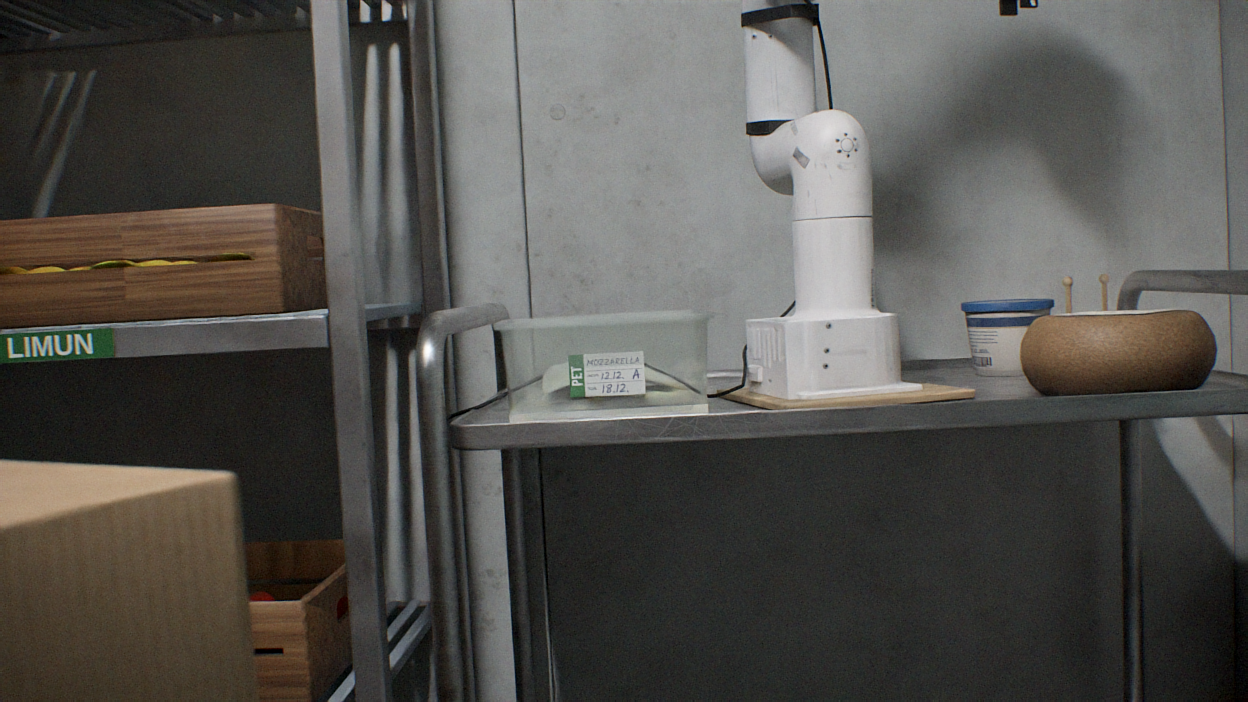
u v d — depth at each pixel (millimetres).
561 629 1637
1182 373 1077
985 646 1613
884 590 1614
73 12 1469
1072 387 1108
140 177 1624
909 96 1572
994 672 1615
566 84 1591
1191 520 1590
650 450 1616
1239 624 1588
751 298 1598
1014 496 1599
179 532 378
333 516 1641
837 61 1573
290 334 1141
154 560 369
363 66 1601
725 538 1619
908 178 1579
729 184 1590
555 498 1626
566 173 1598
